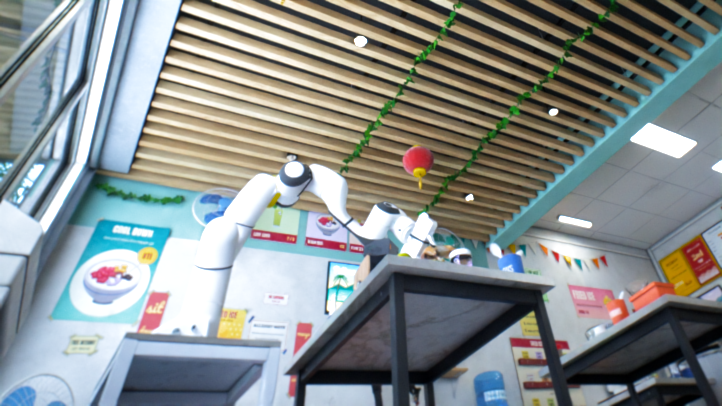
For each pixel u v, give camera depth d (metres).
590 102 3.877
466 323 1.513
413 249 1.745
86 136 3.134
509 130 3.940
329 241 4.180
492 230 5.033
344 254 4.176
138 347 1.074
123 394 1.251
